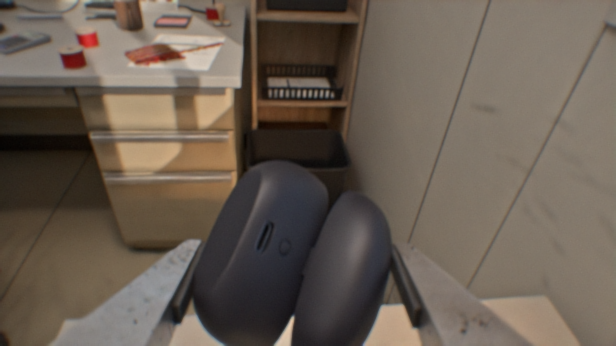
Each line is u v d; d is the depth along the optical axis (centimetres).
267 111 187.8
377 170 126.7
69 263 135.4
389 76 114.1
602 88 42.8
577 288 46.5
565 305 48.4
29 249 139.2
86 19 128.9
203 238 135.8
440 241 82.8
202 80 95.6
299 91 163.2
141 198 121.9
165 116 105.0
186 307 10.3
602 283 43.0
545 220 52.0
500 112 61.7
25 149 189.0
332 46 170.9
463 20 72.5
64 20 126.3
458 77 74.8
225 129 109.4
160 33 121.2
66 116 173.7
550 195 51.1
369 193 136.0
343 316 10.2
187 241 12.5
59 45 107.9
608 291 42.2
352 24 147.9
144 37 117.2
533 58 53.9
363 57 141.5
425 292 9.9
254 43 138.7
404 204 103.6
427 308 9.3
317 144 152.5
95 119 103.5
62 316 118.5
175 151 112.3
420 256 11.8
